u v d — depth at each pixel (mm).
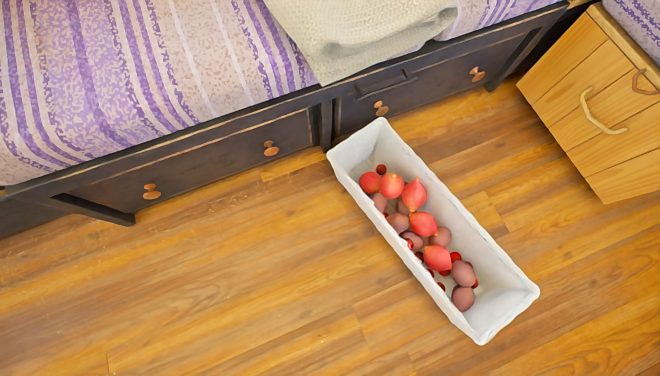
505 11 659
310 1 469
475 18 639
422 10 516
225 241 888
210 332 809
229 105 580
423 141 1002
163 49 542
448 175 963
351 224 908
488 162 980
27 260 865
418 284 855
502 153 991
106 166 597
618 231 911
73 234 889
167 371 778
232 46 547
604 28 715
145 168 688
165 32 554
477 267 827
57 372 777
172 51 541
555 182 960
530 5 677
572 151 902
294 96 643
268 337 806
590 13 730
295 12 467
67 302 830
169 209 917
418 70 771
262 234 896
